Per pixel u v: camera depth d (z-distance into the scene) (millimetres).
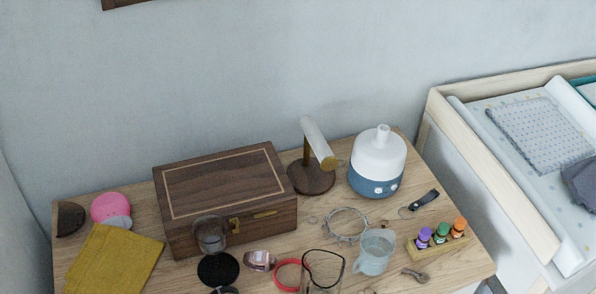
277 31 941
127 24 811
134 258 888
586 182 943
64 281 830
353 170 1018
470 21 1103
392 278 889
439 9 1045
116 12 787
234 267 888
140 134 987
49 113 862
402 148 991
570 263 804
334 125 1178
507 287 996
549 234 829
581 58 1386
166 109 970
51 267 1025
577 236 884
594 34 1329
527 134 1121
